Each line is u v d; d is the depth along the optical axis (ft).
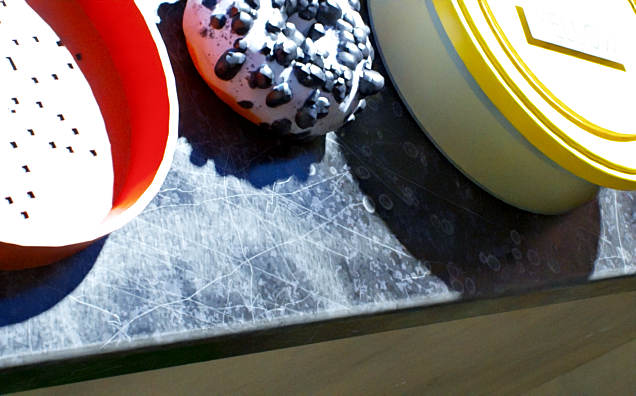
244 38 1.753
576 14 2.172
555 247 2.152
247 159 1.797
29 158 1.565
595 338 3.300
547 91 2.002
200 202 1.710
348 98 1.841
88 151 1.625
